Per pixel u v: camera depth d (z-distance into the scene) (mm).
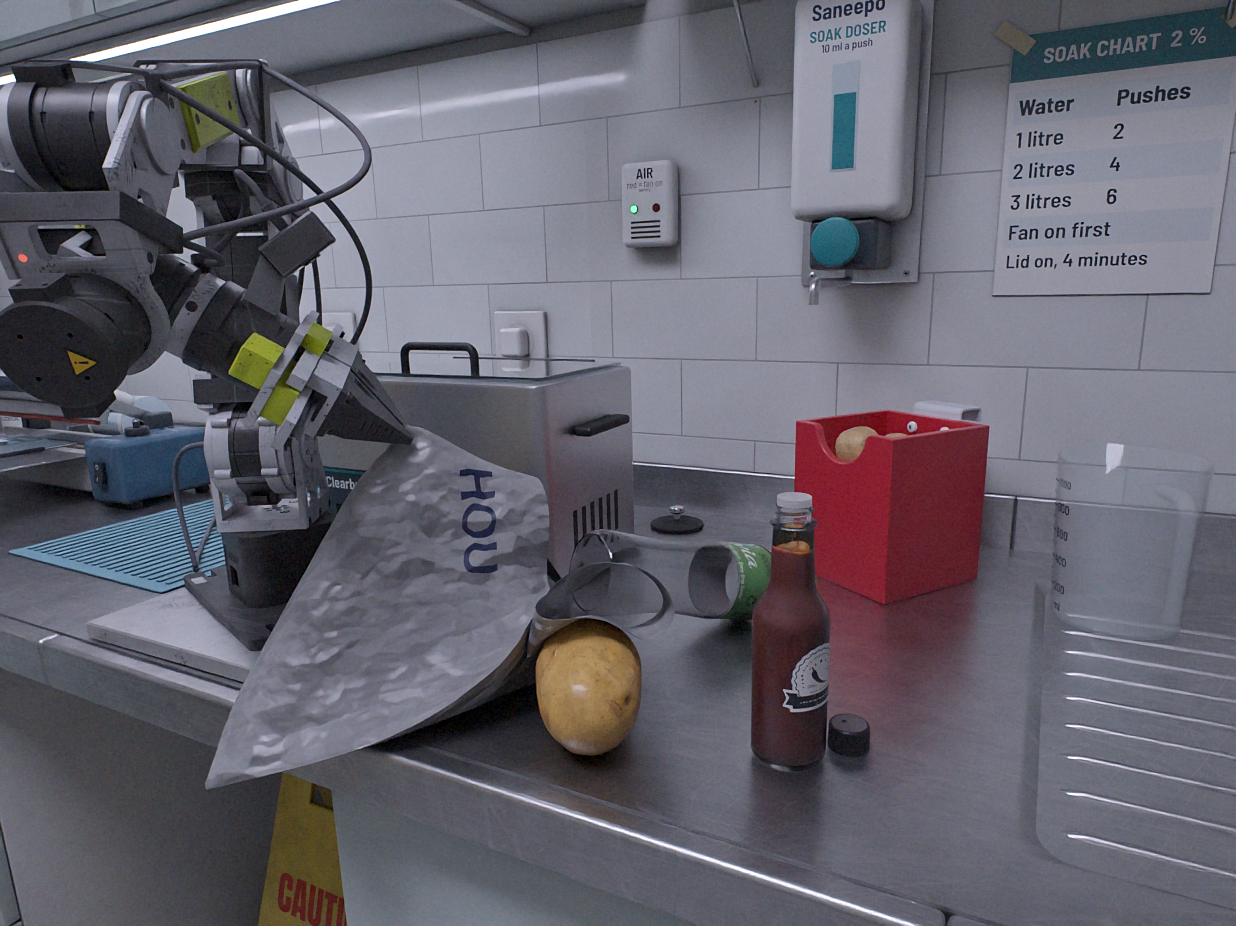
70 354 422
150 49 1091
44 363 424
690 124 960
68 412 442
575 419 789
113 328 428
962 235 851
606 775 492
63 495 1224
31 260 442
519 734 540
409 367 848
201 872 1207
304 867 1053
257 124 619
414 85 1130
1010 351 853
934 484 745
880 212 797
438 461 585
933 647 655
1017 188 817
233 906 1263
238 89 597
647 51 966
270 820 1312
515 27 1006
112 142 426
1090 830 445
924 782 479
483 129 1093
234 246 667
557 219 1070
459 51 1093
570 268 1077
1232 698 575
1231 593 753
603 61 994
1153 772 492
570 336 1099
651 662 639
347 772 541
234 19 942
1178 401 794
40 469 1241
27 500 1199
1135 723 550
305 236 511
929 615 718
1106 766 502
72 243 454
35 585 841
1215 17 718
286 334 523
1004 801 460
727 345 997
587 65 1005
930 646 657
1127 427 819
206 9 944
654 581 586
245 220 490
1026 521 877
